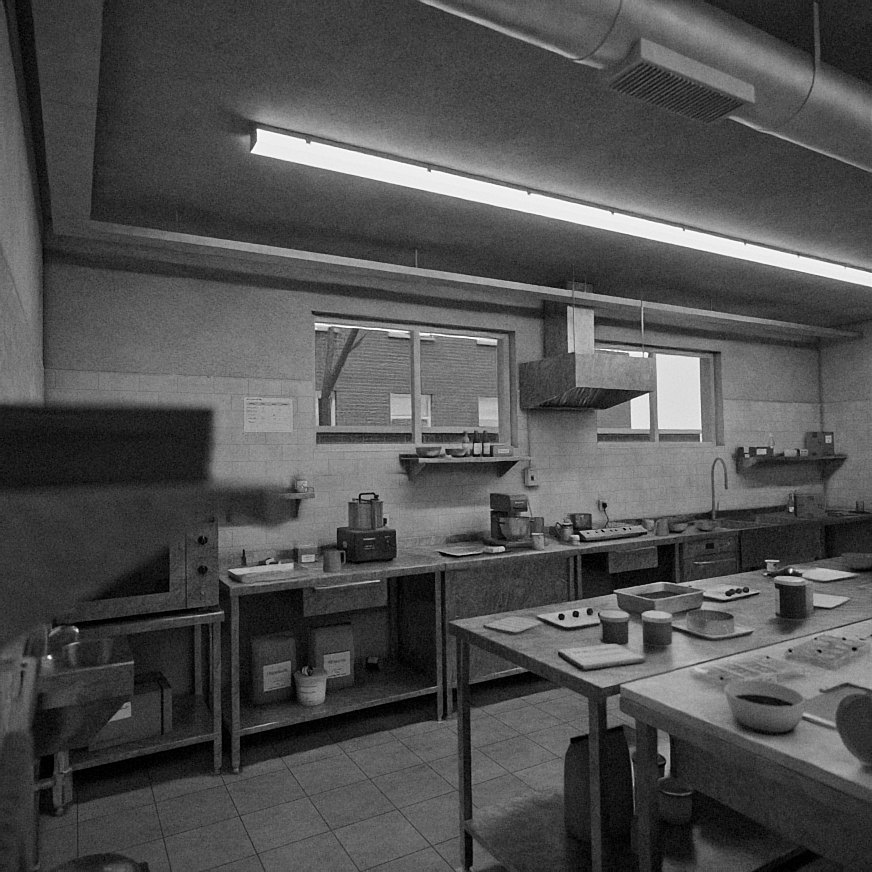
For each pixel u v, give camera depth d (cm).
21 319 191.4
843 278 453.4
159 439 42.8
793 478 647.1
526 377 473.1
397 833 255.8
